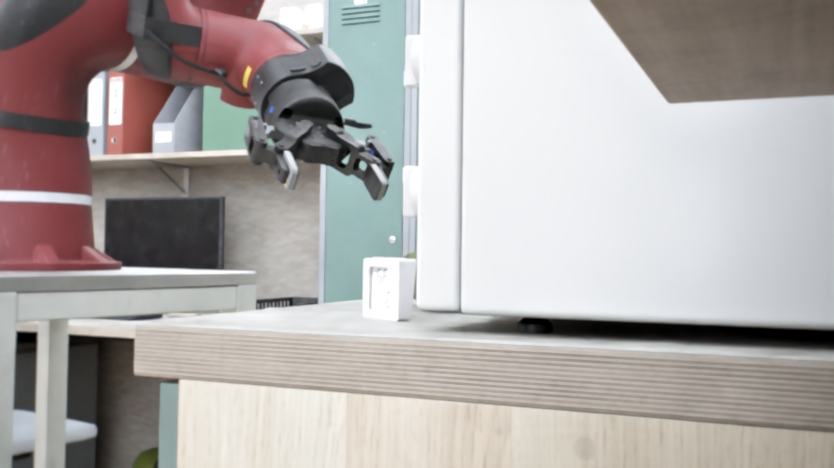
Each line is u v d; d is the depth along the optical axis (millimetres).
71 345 3312
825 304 477
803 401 450
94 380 3378
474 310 555
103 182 3562
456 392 523
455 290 561
